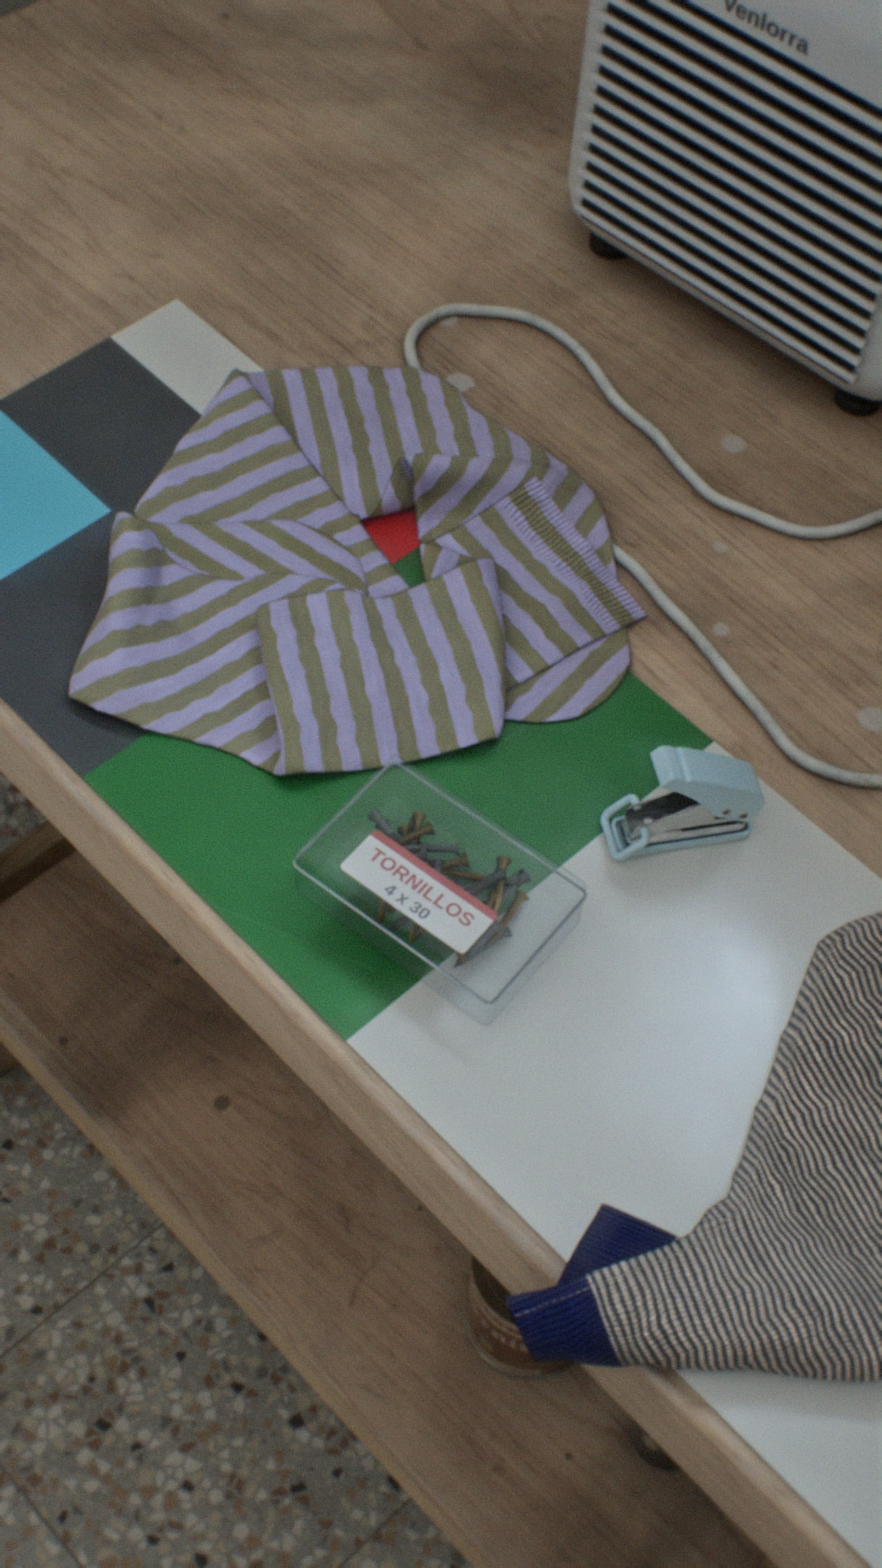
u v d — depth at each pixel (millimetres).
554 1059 786
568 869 837
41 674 882
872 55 848
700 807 826
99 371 991
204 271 1039
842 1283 717
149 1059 1481
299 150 1098
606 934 820
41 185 1071
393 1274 1396
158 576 898
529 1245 743
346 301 1031
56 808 877
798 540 951
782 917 829
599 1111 774
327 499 944
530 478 935
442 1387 1352
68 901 1555
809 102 884
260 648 888
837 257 926
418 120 1118
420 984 802
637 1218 743
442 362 1009
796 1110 769
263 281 1036
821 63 868
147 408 978
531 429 985
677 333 1029
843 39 853
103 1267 1644
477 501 939
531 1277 753
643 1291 707
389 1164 805
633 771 868
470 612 893
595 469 971
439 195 1082
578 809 855
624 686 894
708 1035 796
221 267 1041
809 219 924
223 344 1006
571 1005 800
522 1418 1342
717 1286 710
